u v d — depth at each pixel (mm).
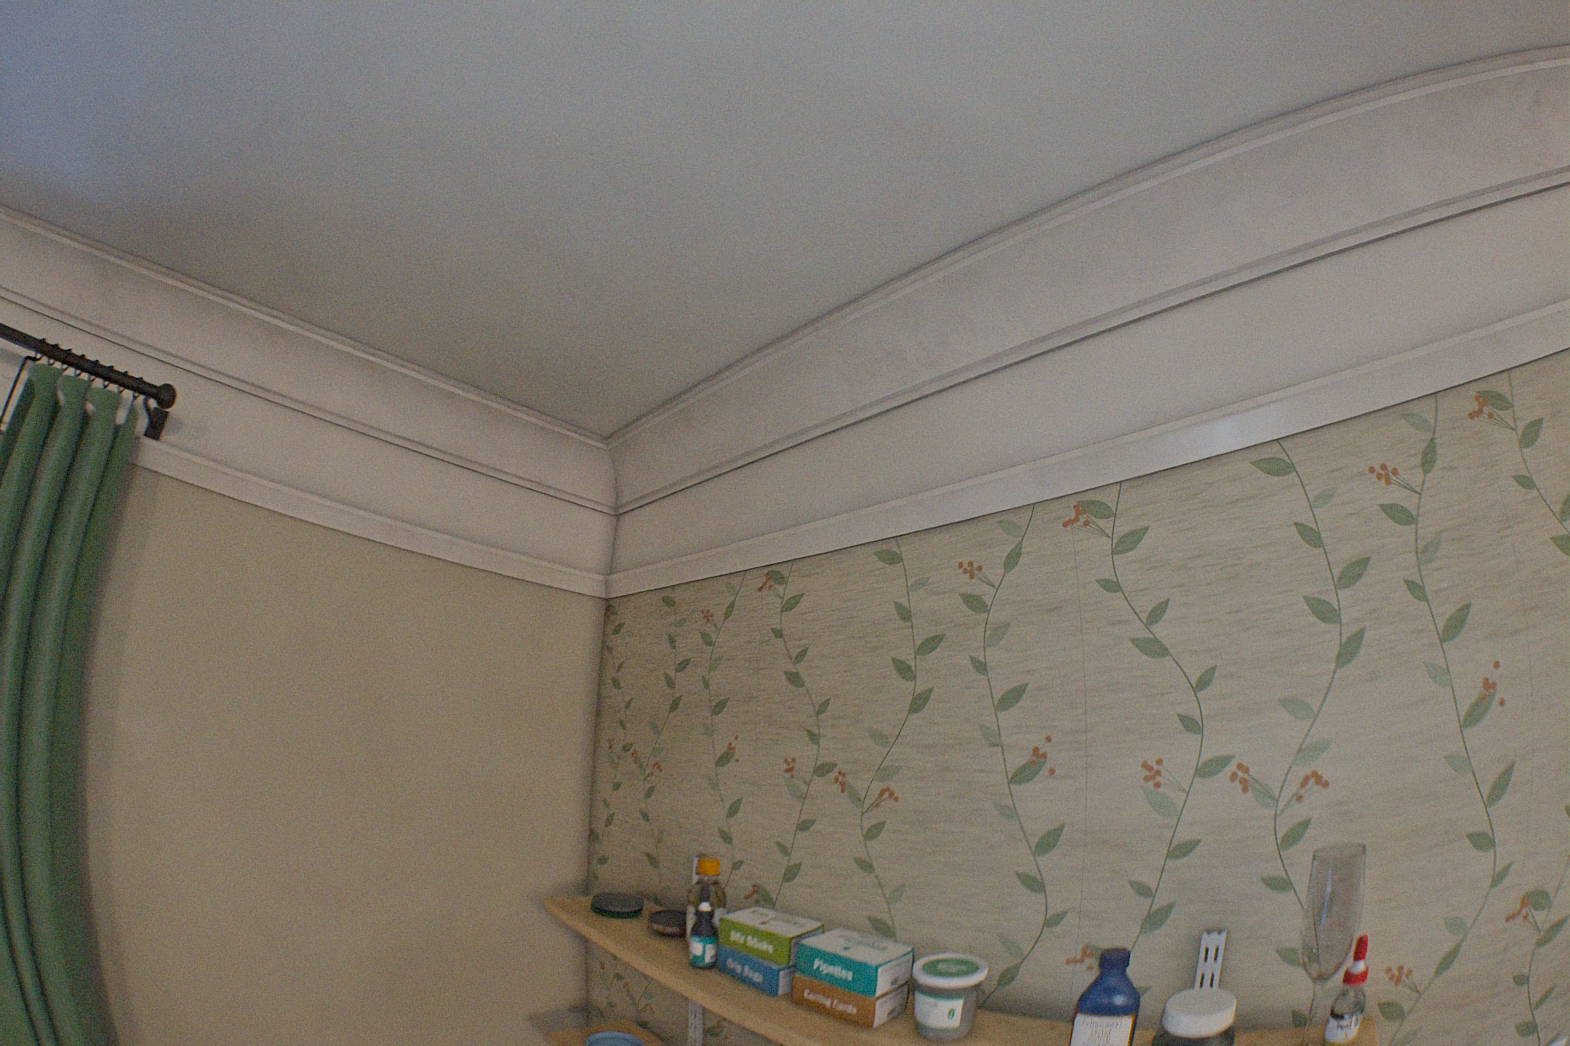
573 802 1184
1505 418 285
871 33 463
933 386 863
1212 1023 280
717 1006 566
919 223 708
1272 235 513
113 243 567
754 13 449
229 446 834
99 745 526
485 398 1146
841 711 828
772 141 602
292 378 927
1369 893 289
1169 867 459
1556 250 202
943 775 687
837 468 971
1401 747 321
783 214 710
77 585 495
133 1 224
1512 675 240
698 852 939
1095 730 573
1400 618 359
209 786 670
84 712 520
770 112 564
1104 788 543
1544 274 226
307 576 911
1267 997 316
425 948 850
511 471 1257
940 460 831
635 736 1155
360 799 873
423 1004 794
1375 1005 218
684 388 1123
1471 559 306
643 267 810
